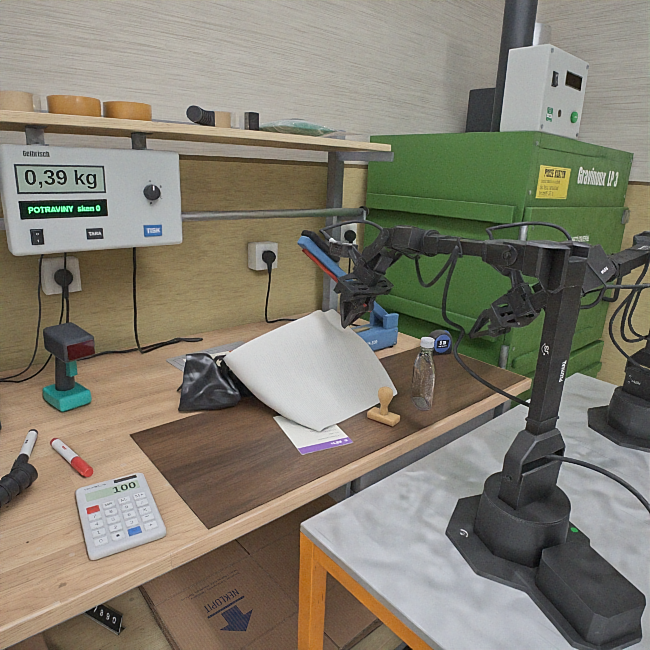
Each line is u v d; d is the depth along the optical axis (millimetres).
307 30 1469
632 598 550
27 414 945
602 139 1885
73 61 1090
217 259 1476
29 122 794
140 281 1336
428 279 1609
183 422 941
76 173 897
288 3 1403
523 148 1285
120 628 1209
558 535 647
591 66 1864
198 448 856
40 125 844
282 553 1441
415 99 1853
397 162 1623
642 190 1810
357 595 658
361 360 1031
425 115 1912
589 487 849
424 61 1831
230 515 692
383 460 883
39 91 1062
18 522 655
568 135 1382
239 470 799
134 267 1123
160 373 1168
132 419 949
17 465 753
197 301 1468
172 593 1279
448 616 585
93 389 1067
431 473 878
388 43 1692
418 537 718
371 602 636
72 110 933
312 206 1661
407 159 1589
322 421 938
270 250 1535
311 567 736
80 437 876
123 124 893
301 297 1735
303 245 1137
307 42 1480
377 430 945
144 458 824
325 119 1602
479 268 1454
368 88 1687
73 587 558
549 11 1944
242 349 977
